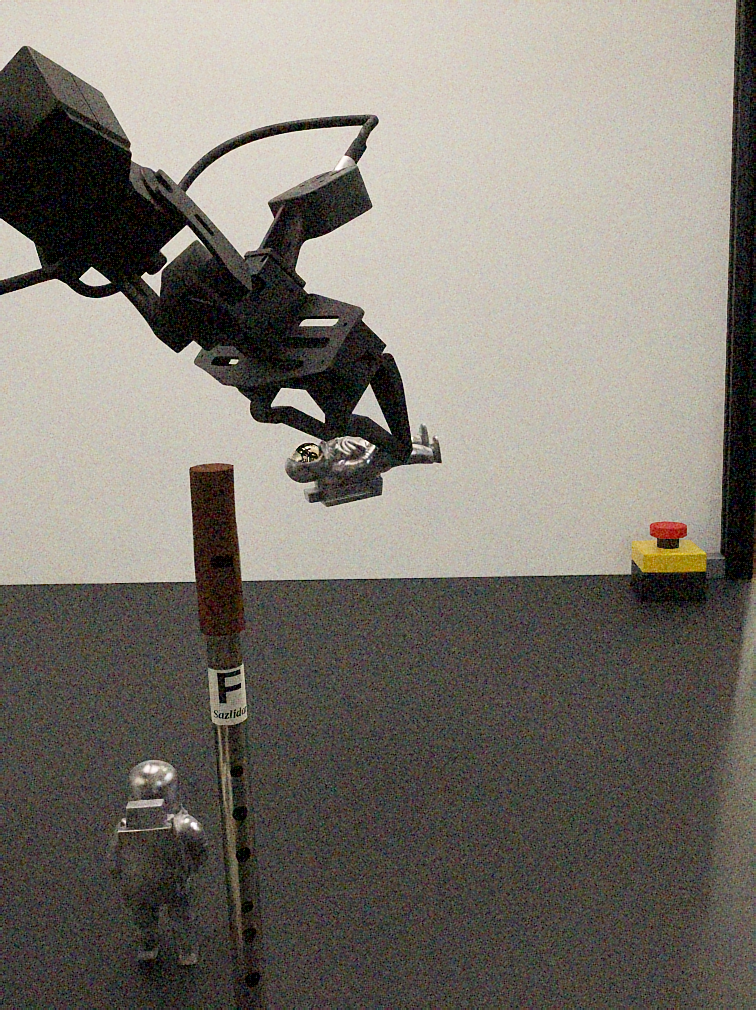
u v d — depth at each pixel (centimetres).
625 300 102.6
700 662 78.7
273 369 49.3
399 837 52.8
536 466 107.1
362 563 111.3
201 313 45.8
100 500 113.0
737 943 42.5
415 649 85.2
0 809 58.2
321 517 110.7
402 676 78.4
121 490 112.5
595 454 106.1
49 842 53.9
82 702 75.6
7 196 37.2
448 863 50.0
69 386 110.6
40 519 114.2
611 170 100.2
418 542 110.2
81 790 60.3
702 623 89.2
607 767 60.3
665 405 104.3
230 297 45.9
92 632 94.8
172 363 108.9
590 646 84.0
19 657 87.8
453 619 93.9
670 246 101.1
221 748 33.6
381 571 111.3
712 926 43.8
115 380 109.9
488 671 78.8
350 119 54.0
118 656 86.9
